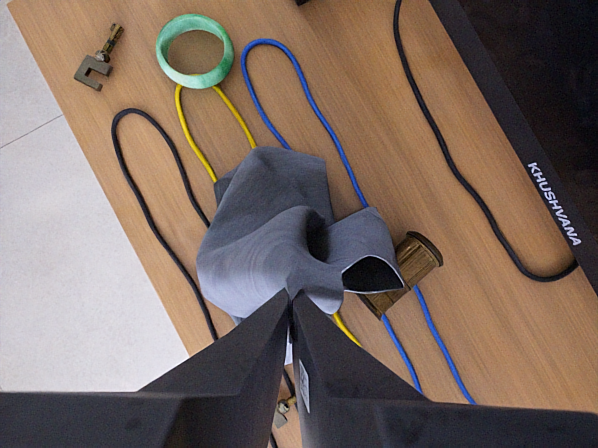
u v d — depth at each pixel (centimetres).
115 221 84.9
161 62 27.8
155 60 29.8
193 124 29.6
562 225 23.2
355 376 5.5
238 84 29.6
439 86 29.4
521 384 28.5
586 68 16.4
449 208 29.1
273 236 14.1
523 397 28.5
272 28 29.7
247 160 26.8
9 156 85.7
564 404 28.4
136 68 29.8
